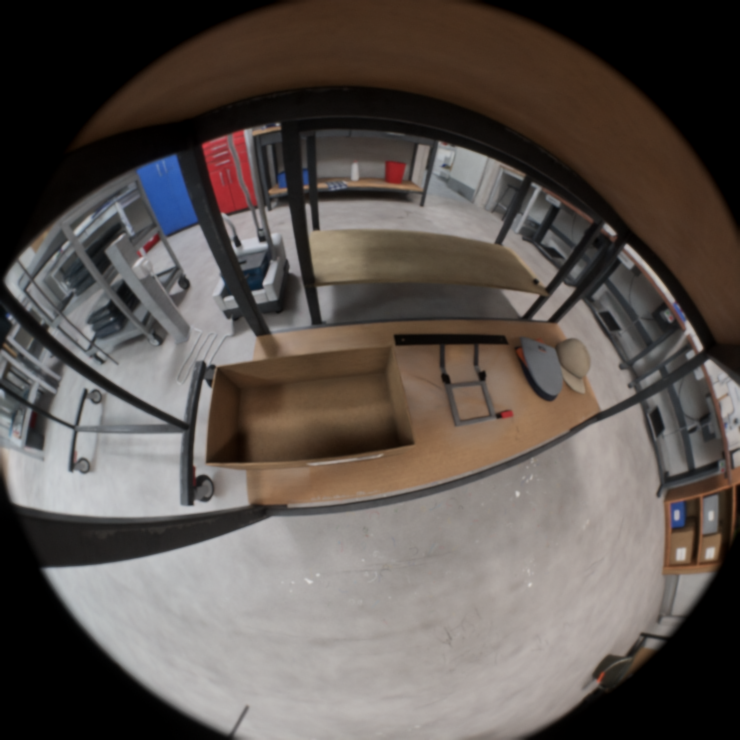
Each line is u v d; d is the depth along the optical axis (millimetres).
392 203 1808
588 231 482
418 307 998
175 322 690
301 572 449
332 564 477
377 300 991
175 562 341
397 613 401
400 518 570
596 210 275
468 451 495
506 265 886
